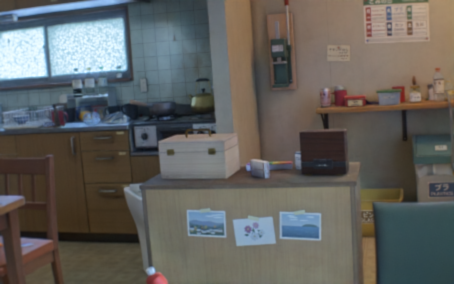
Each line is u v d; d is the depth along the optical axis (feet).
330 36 13.072
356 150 13.236
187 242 7.411
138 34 14.090
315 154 7.243
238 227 7.228
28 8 13.377
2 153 13.311
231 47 11.603
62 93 14.748
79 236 13.348
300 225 7.045
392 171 13.104
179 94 14.027
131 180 12.617
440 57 12.575
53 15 14.551
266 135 13.674
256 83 13.584
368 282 9.855
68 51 14.841
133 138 12.713
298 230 7.058
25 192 13.286
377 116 13.040
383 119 13.017
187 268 7.454
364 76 13.003
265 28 13.386
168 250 7.485
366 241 12.006
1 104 14.982
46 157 8.678
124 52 14.487
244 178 7.433
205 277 7.412
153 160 12.443
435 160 11.758
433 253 7.491
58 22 14.771
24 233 13.698
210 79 13.808
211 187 7.235
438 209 7.582
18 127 13.133
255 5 13.376
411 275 7.518
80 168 12.872
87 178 12.861
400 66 12.797
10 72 15.440
